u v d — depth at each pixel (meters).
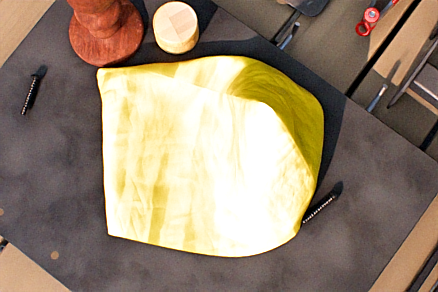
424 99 1.013
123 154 0.971
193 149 0.997
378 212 0.984
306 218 0.974
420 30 1.058
